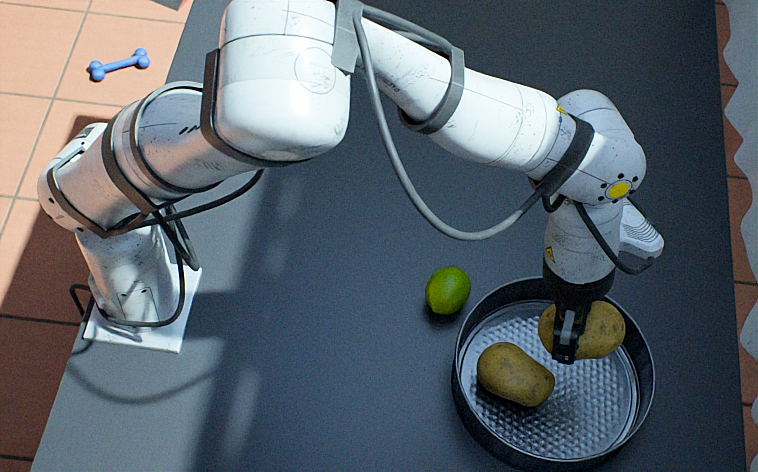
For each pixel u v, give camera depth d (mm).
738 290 2170
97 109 2361
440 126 729
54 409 1178
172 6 2556
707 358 1258
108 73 2424
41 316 2053
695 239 1357
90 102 2373
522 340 1256
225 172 733
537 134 763
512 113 745
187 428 1173
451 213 1361
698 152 1441
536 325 1269
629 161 802
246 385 1207
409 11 1570
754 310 1261
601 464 1167
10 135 2306
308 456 1161
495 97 738
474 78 733
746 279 2187
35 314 2055
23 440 1906
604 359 1247
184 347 1231
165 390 1198
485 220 1357
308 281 1291
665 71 1526
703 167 1427
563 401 1212
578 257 930
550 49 1540
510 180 1397
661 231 1362
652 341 1267
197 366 1217
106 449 1154
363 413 1194
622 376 1235
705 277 1324
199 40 1514
